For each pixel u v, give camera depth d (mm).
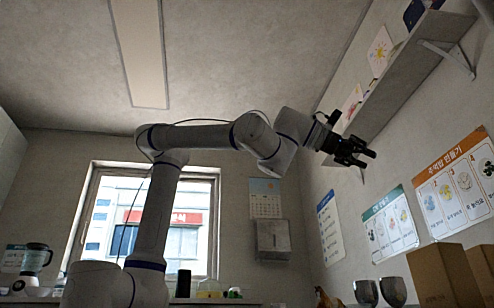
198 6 1935
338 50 2232
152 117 2839
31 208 2575
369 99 1514
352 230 1978
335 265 2183
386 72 1369
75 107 2711
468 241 1134
